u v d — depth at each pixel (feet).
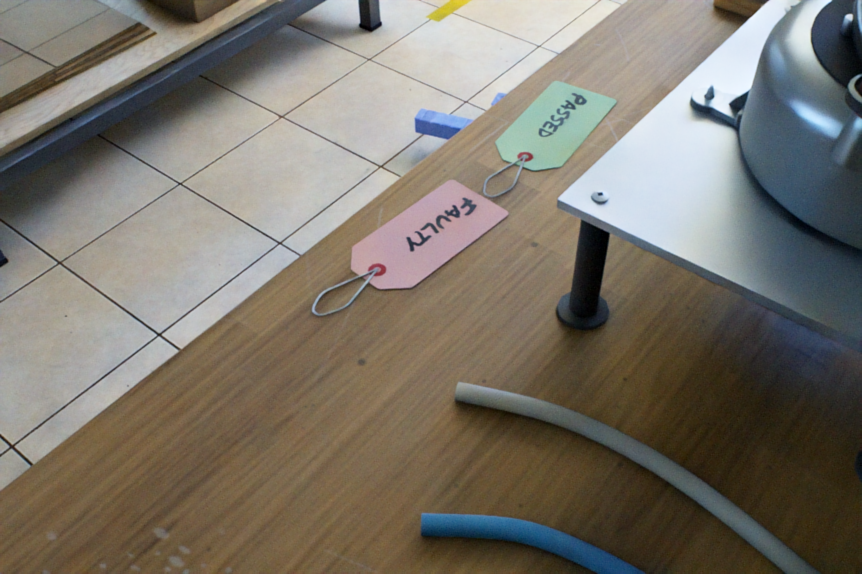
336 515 1.200
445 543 1.168
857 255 1.170
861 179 1.095
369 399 1.332
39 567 1.158
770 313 1.430
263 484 1.236
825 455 1.246
